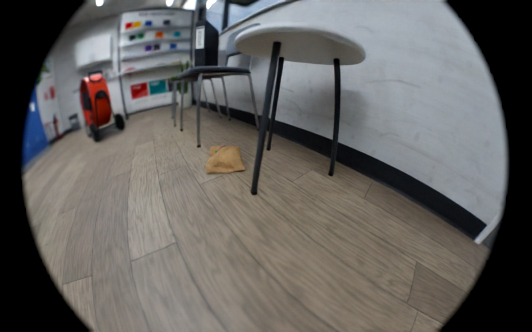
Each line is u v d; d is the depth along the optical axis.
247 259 0.294
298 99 0.804
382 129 0.506
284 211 0.433
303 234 0.360
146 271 0.214
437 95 0.267
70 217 0.224
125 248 0.242
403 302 0.142
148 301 0.155
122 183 0.461
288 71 0.779
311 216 0.416
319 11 0.467
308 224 0.390
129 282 0.173
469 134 0.190
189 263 0.263
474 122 0.160
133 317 0.109
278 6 0.602
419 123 0.366
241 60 1.062
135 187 0.455
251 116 1.203
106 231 0.259
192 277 0.235
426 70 0.265
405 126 0.419
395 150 0.483
